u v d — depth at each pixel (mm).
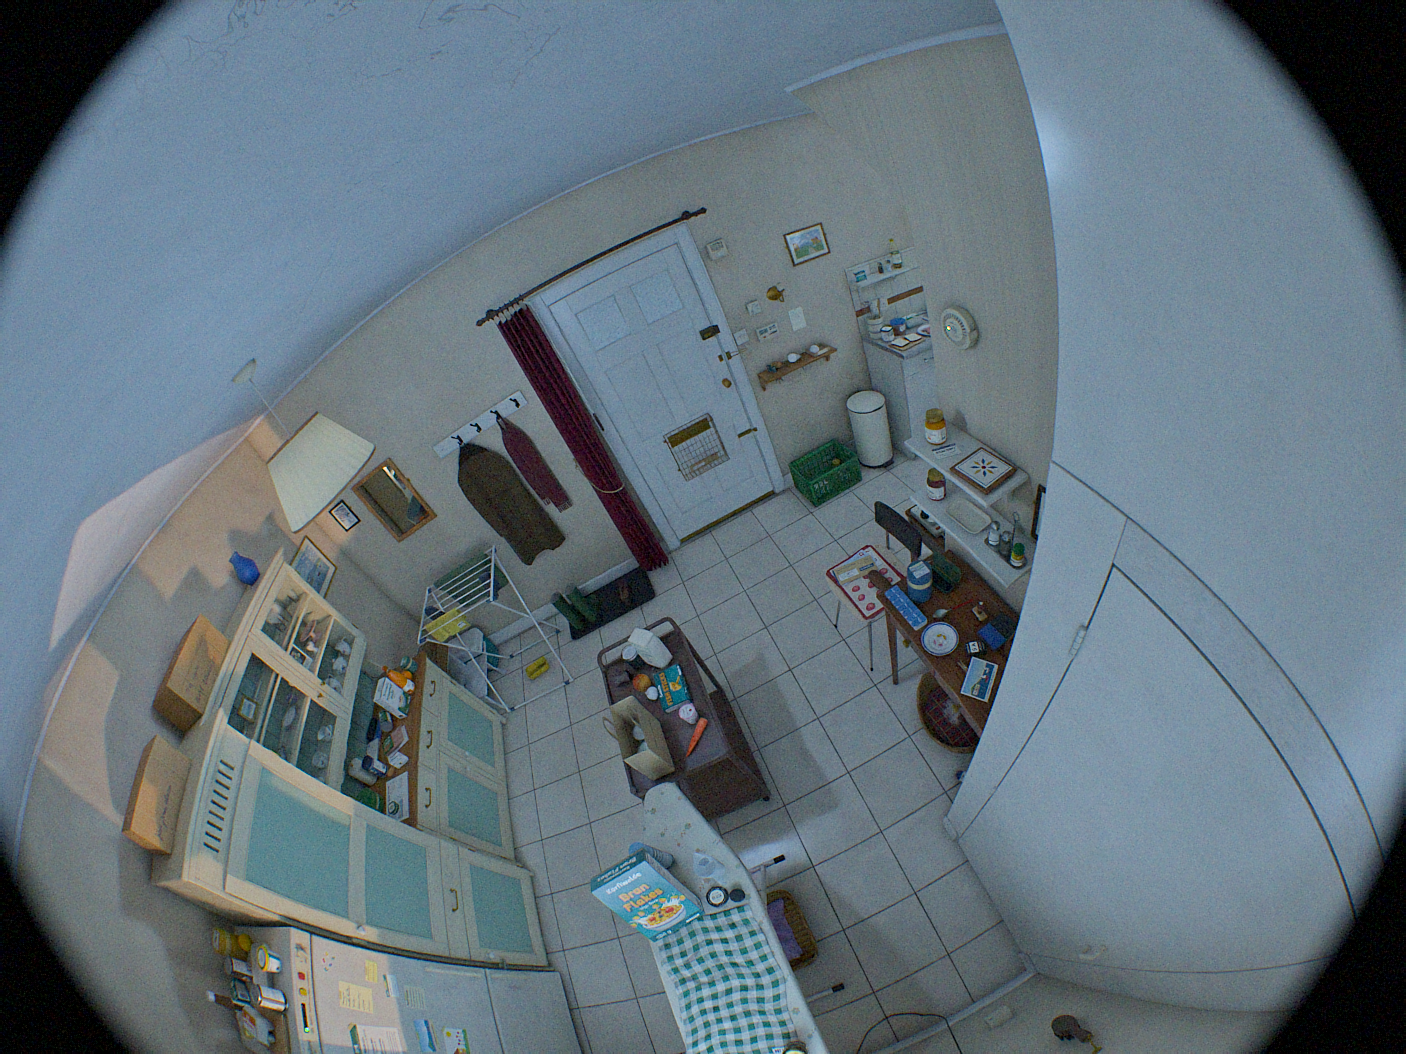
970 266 953
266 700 1485
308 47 90
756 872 1928
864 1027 1200
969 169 733
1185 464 252
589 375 2791
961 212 855
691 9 295
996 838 1124
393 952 1091
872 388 3446
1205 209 117
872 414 3188
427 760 2137
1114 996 435
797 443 3548
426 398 2520
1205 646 272
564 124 668
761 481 3660
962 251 945
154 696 978
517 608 3654
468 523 3099
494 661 3564
